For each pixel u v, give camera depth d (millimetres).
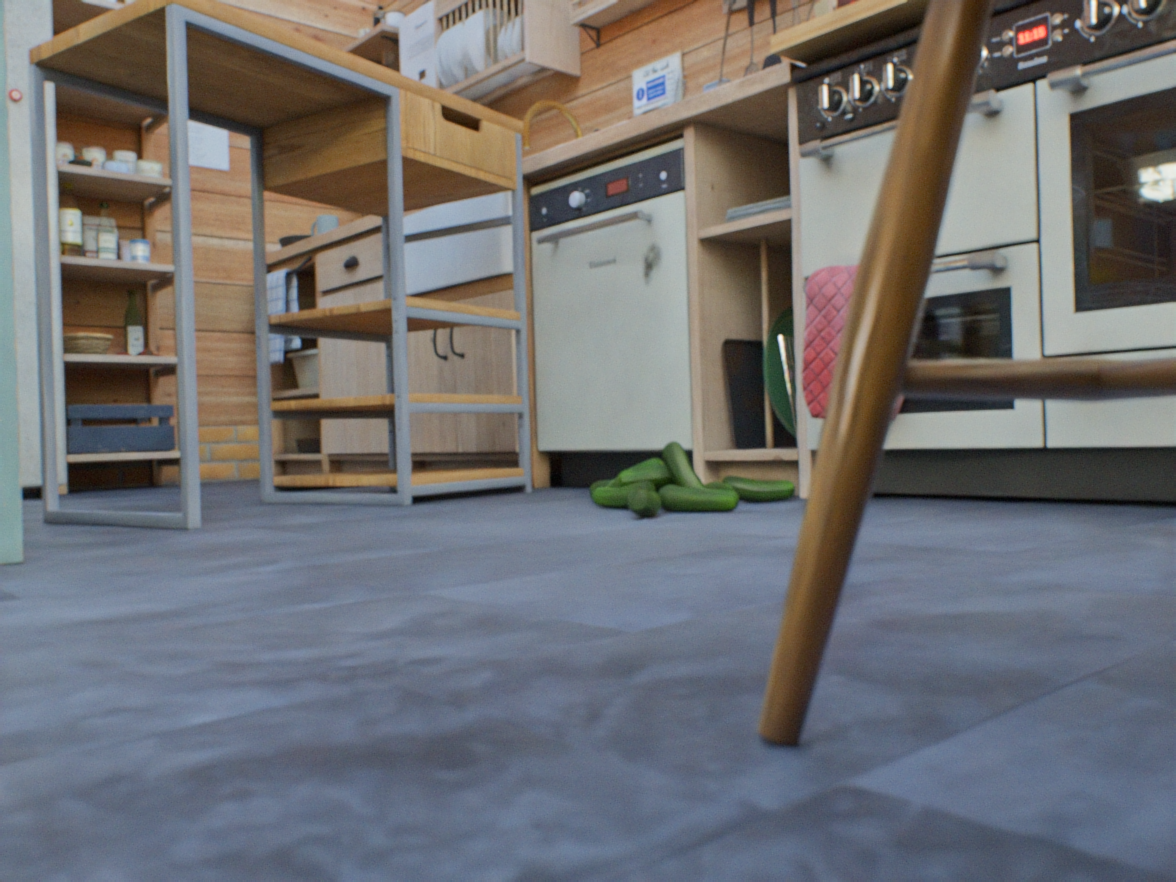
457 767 468
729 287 2435
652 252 2478
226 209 4113
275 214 4251
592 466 2802
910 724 513
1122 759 451
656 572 1089
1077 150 1680
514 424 2878
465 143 2471
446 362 3133
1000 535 1339
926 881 337
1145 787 416
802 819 394
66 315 3713
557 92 3651
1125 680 586
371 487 3193
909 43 1897
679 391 2421
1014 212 1761
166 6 1820
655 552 1268
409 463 2286
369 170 2410
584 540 1434
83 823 412
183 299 1813
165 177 3954
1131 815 388
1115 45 1625
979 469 1896
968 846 364
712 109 2278
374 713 564
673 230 2422
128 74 2154
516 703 576
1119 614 781
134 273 3637
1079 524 1446
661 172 2442
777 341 2389
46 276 2086
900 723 515
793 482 2228
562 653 703
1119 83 1625
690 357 2397
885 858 356
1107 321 1649
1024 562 1080
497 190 2644
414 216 3236
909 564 1091
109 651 758
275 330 2571
